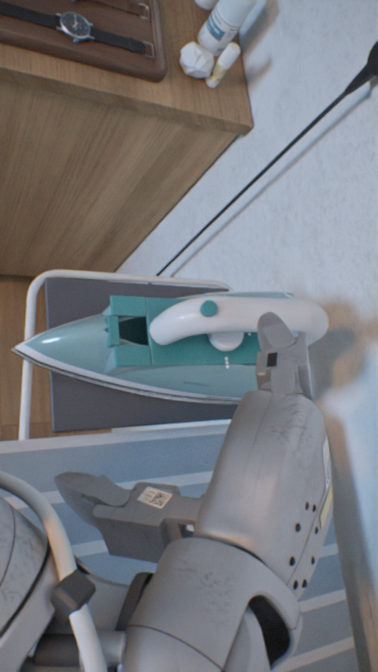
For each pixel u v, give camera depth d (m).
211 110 0.744
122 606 0.181
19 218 0.984
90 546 0.438
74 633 0.173
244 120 0.769
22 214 0.971
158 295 0.551
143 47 0.704
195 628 0.161
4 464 0.424
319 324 0.457
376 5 0.574
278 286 0.724
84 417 0.481
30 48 0.625
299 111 0.687
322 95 0.649
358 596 0.590
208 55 0.711
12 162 0.810
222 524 0.199
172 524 0.229
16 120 0.717
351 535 0.600
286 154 0.711
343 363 0.613
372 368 0.575
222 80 0.770
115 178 0.887
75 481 0.263
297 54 0.692
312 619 0.515
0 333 1.319
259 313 0.423
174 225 1.015
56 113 0.712
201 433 0.513
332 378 0.629
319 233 0.652
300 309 0.440
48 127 0.739
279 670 0.485
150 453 0.484
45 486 0.434
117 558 0.445
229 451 0.218
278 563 0.194
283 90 0.718
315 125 0.660
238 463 0.212
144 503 0.237
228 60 0.708
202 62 0.706
